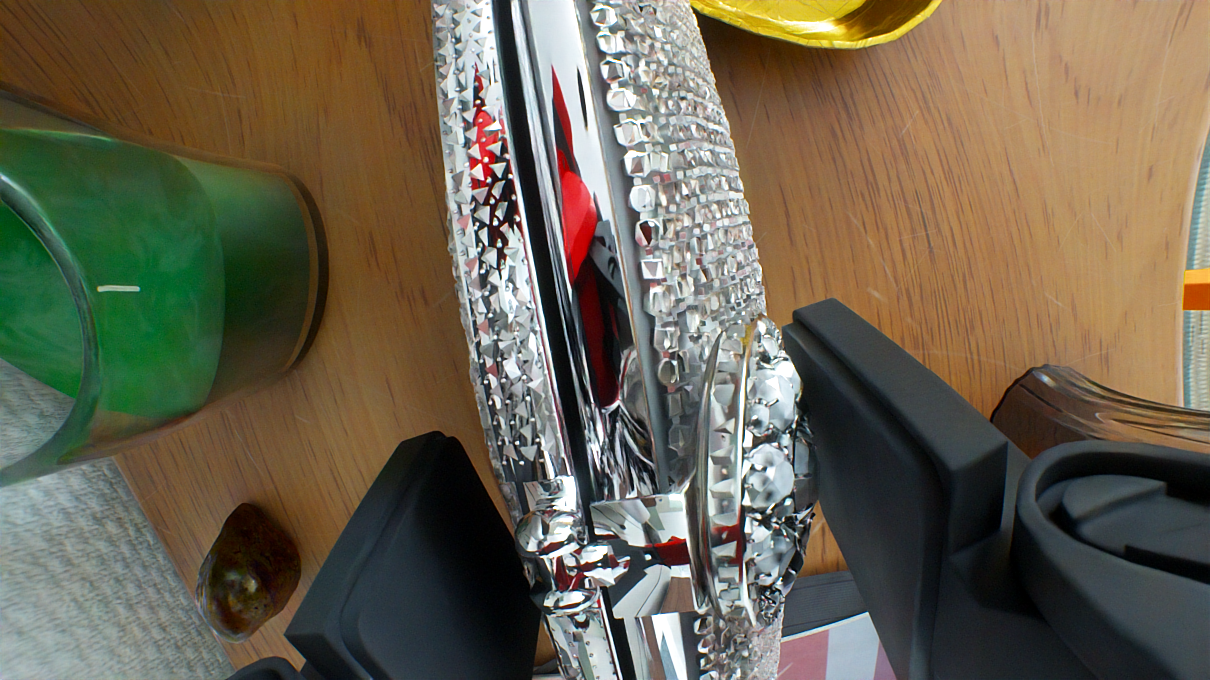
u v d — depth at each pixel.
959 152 0.139
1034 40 0.130
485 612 0.060
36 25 0.143
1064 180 0.138
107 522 0.198
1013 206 0.142
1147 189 0.138
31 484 0.184
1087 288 0.146
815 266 0.151
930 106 0.137
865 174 0.144
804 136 0.143
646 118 0.055
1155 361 0.150
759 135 0.144
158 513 0.182
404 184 0.150
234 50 0.141
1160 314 0.147
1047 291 0.147
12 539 0.178
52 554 0.184
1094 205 0.140
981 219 0.144
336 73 0.142
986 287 0.148
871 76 0.137
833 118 0.141
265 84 0.143
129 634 0.197
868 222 0.147
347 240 0.154
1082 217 0.141
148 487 0.180
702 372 0.062
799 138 0.143
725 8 0.126
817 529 0.167
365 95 0.144
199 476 0.176
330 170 0.149
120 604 0.196
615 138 0.051
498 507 0.170
